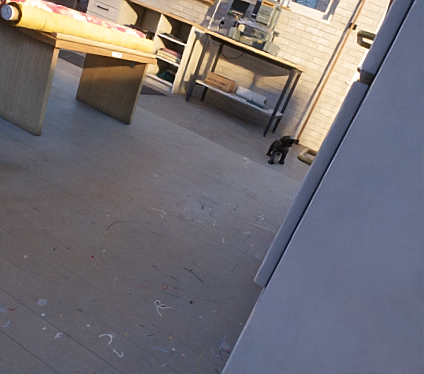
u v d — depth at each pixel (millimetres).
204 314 1039
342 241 409
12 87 1730
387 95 365
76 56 4235
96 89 2523
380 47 379
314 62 4243
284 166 3072
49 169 1491
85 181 1510
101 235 1204
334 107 4264
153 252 1223
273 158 2994
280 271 442
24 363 717
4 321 785
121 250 1169
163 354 862
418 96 356
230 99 4670
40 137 1753
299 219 445
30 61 1667
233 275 1274
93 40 1804
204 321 1013
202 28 4279
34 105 1712
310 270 428
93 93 2537
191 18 4641
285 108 4333
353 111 400
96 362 778
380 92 367
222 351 938
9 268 928
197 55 4503
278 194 2307
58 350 771
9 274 910
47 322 824
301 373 459
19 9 1428
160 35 4252
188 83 4632
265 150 3384
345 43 4014
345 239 407
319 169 424
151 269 1136
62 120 2086
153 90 4074
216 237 1481
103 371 765
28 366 714
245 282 1262
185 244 1343
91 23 1843
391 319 407
